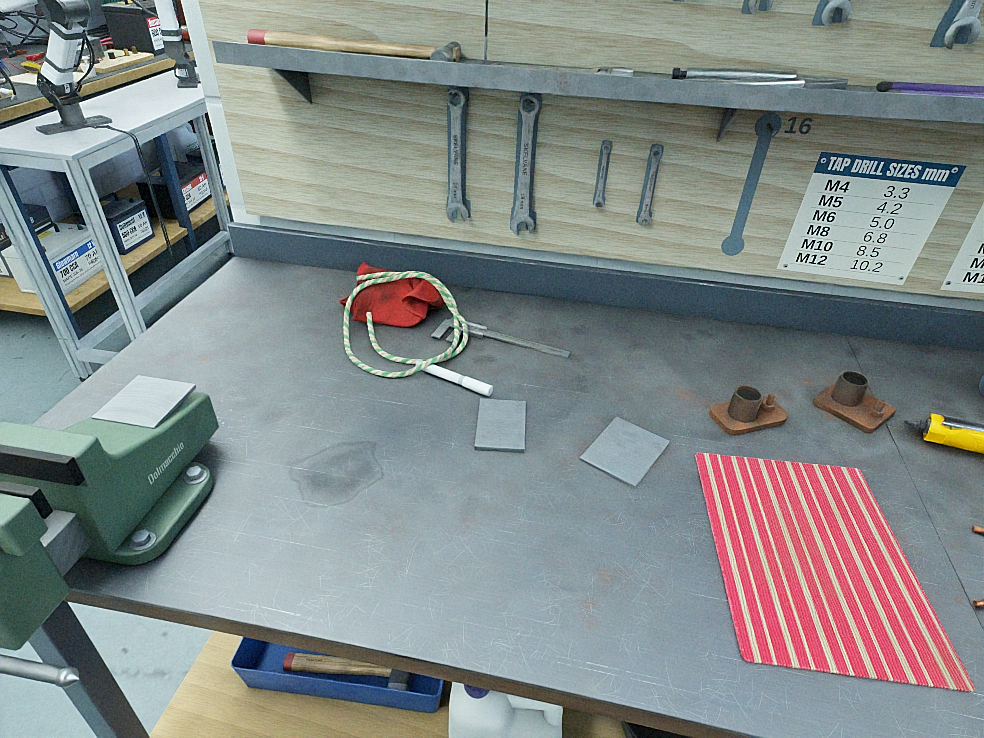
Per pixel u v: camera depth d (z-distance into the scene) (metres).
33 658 1.548
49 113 2.119
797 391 1.012
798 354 1.096
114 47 2.738
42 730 1.422
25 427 0.639
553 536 0.765
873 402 0.980
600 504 0.808
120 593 0.688
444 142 1.083
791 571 0.734
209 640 1.383
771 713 0.610
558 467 0.858
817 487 0.841
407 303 1.138
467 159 1.092
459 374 0.989
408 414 0.935
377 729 1.247
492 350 1.075
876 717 0.612
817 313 1.135
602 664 0.640
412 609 0.681
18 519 0.559
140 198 3.294
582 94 0.876
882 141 0.954
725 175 1.024
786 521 0.793
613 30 0.937
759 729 0.598
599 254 1.146
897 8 0.861
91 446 0.626
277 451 0.865
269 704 1.280
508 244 1.170
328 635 0.655
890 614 0.696
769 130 0.946
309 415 0.926
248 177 1.198
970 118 0.807
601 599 0.699
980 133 0.925
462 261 1.215
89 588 0.692
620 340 1.113
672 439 0.911
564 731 1.255
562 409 0.956
